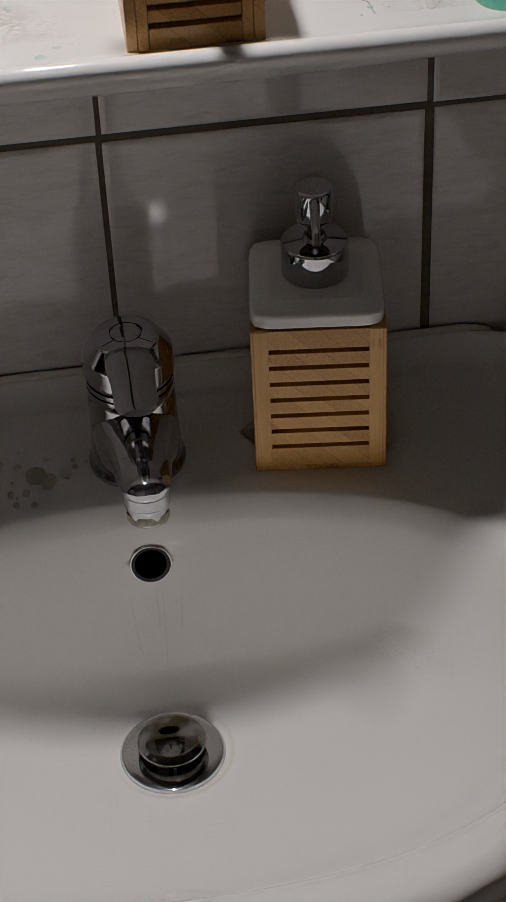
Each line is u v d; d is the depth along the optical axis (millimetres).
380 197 1219
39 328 1249
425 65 1162
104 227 1207
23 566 1205
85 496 1212
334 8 1023
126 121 1159
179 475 1223
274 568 1227
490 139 1203
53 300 1236
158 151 1175
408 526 1199
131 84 993
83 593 1223
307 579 1229
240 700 1246
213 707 1246
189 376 1276
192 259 1230
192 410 1271
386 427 1203
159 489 1088
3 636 1219
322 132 1182
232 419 1262
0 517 1201
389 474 1217
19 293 1229
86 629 1234
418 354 1289
